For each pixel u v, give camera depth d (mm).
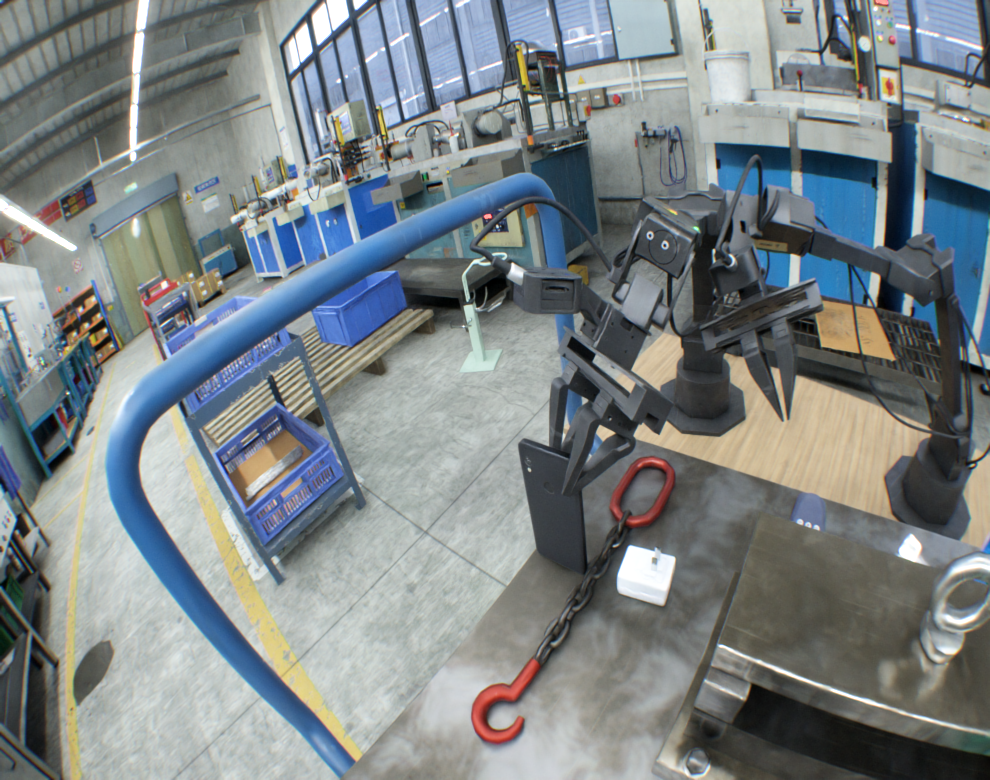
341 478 1545
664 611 382
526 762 300
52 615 1266
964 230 909
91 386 4957
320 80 5977
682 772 213
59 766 633
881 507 509
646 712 309
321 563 1399
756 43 2176
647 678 334
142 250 8169
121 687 980
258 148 8684
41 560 1675
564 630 385
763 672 171
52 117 3403
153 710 922
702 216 492
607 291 2700
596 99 3409
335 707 956
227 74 8205
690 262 322
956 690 94
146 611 1290
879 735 137
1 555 984
